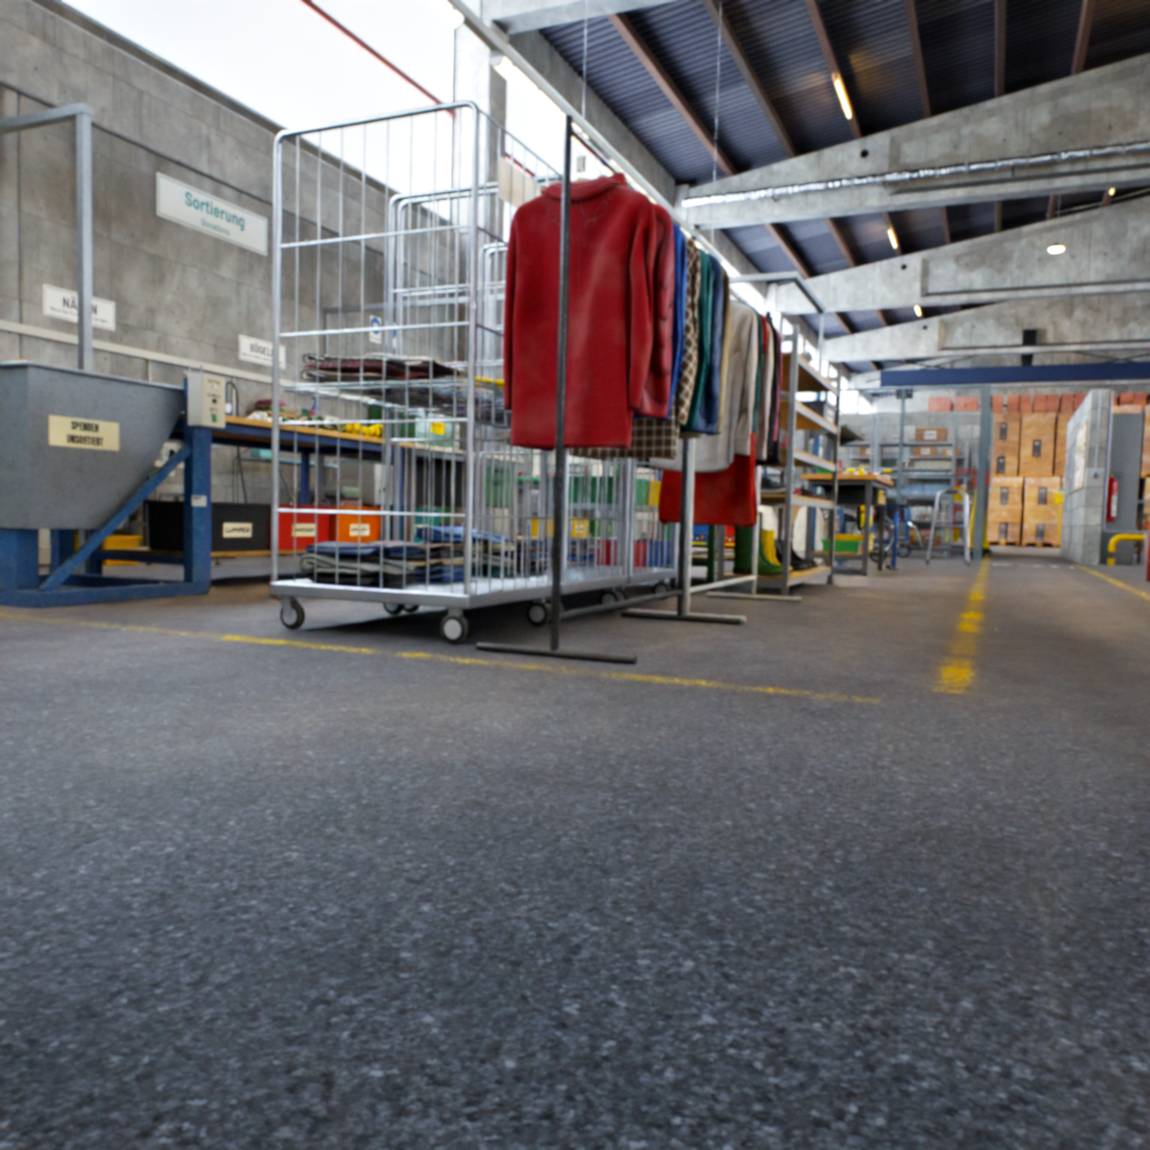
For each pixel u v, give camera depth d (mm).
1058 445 24908
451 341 12154
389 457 3932
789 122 17883
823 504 6316
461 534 3933
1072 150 16668
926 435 13350
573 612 2970
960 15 14899
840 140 18906
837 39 15149
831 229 23357
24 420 3846
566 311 2802
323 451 6471
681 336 3101
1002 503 24375
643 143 17955
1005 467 25438
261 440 6022
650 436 3259
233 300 8695
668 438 3234
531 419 2941
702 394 3501
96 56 7241
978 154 17688
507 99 13403
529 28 12026
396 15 10930
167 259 7991
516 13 11684
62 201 7081
